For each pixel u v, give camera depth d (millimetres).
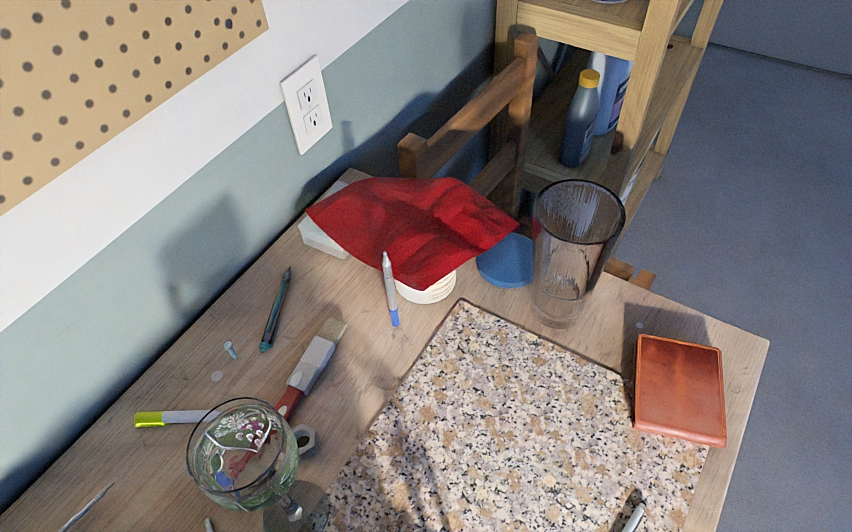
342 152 873
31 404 571
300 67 711
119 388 666
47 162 463
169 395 654
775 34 2456
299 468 595
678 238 1907
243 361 678
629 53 1030
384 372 660
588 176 1355
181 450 613
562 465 581
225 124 647
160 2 493
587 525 545
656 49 998
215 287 743
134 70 497
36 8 413
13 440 570
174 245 653
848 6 2256
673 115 1873
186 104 590
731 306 1730
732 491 1396
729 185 2051
